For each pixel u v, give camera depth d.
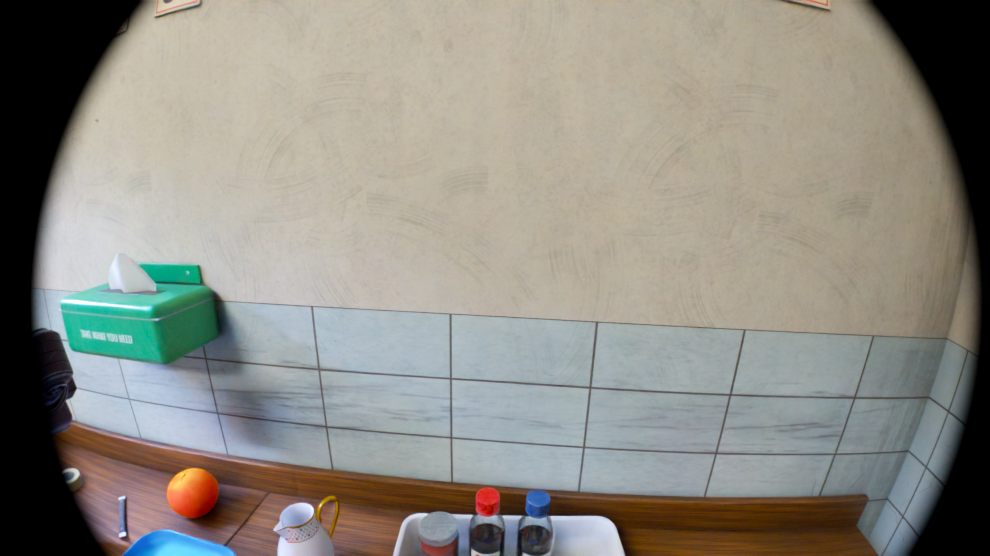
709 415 0.577
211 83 0.495
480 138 0.495
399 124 0.497
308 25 0.469
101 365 0.641
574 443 0.606
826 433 0.573
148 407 0.656
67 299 0.483
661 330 0.547
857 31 0.419
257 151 0.517
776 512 0.600
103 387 0.655
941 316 0.508
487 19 0.455
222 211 0.544
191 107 0.506
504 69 0.470
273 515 0.616
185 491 0.561
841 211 0.484
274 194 0.532
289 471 0.644
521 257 0.533
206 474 0.600
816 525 0.604
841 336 0.530
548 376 0.578
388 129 0.499
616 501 0.612
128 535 0.524
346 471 0.649
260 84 0.492
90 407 0.674
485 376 0.585
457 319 0.564
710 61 0.450
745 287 0.522
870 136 0.454
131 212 0.555
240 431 0.649
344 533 0.596
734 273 0.518
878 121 0.448
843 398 0.555
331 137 0.506
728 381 0.560
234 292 0.578
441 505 0.638
